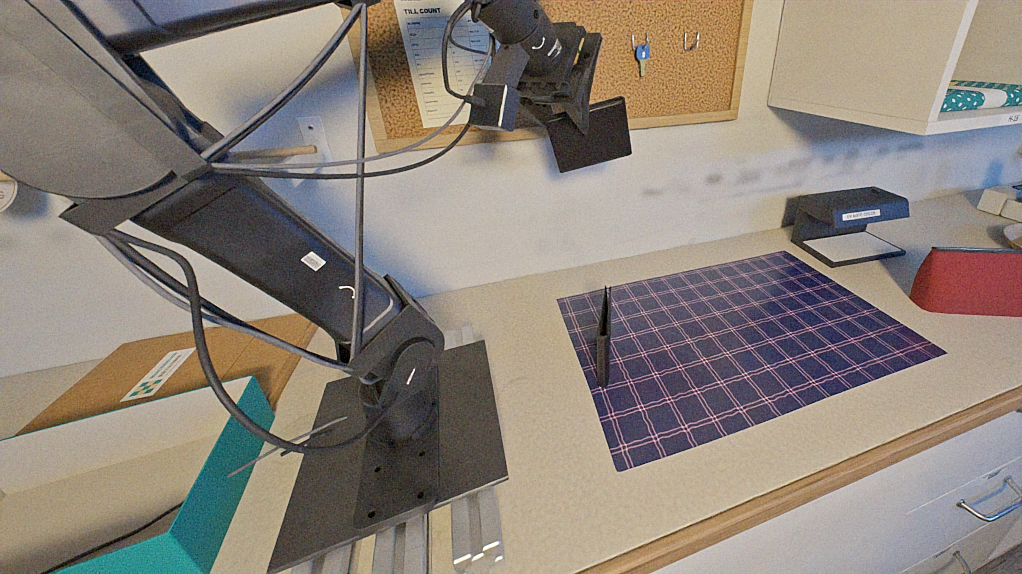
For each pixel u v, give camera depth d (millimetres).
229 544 353
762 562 433
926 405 468
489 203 672
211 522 344
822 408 467
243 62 495
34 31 165
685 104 703
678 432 442
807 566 486
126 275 546
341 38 257
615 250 796
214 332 579
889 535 543
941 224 911
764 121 787
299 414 477
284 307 631
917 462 464
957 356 538
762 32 708
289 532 322
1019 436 618
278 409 484
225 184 235
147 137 194
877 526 511
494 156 643
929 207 1002
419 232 653
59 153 181
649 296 679
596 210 745
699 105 713
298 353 272
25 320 529
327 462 376
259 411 443
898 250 782
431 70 553
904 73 520
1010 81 667
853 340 569
